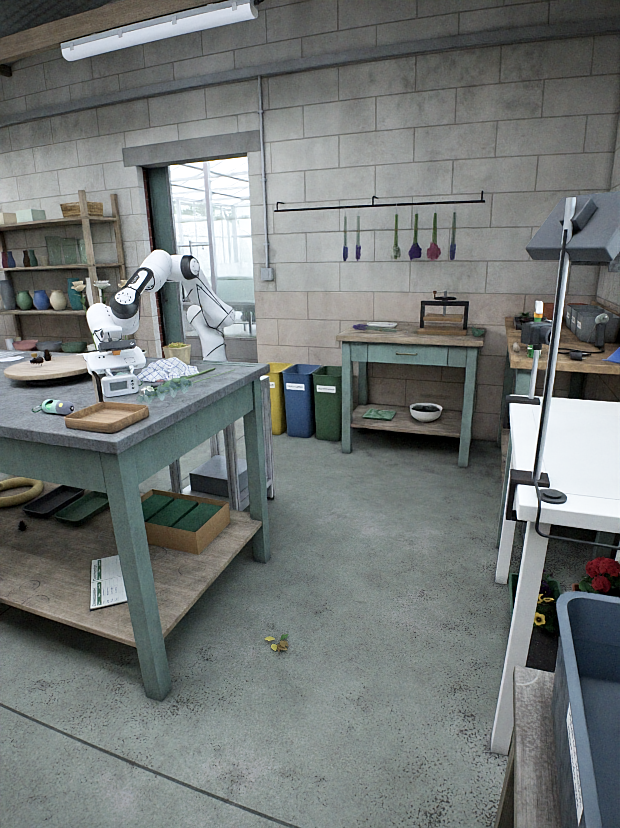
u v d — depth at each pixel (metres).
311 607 1.909
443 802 1.188
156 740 1.371
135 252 4.070
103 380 1.520
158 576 1.759
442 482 2.921
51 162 4.082
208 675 1.597
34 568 1.809
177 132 3.619
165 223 4.090
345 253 3.343
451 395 3.532
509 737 1.276
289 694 1.521
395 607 1.896
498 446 3.418
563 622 0.766
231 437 2.269
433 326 3.235
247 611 1.893
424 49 2.878
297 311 3.739
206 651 1.699
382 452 3.383
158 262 1.905
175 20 2.455
